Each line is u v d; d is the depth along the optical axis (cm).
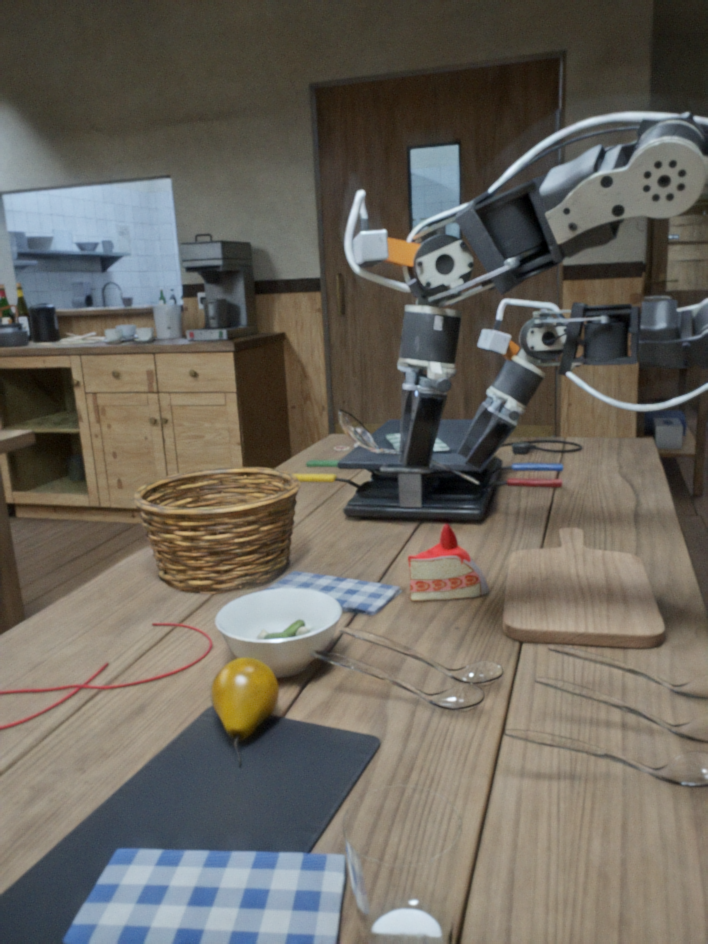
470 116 361.9
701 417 392.0
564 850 57.4
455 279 72.9
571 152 348.2
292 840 59.3
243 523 105.5
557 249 66.8
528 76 350.7
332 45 366.9
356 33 362.5
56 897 54.8
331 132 382.3
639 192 61.2
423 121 368.5
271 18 372.1
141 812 63.3
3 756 72.6
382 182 381.0
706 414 391.0
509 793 64.0
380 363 403.6
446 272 73.1
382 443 148.1
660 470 162.6
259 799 64.2
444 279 72.8
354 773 67.0
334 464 156.1
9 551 249.1
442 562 101.1
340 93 376.5
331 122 381.1
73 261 656.7
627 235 349.8
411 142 372.5
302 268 397.8
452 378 394.5
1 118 427.0
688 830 58.8
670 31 593.8
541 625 90.0
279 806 63.2
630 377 364.2
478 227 68.9
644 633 86.8
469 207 68.7
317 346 405.7
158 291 784.0
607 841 58.1
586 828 59.6
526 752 69.3
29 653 93.3
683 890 53.2
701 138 62.6
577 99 342.3
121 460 387.6
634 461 171.2
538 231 68.3
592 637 87.8
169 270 779.3
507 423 99.7
